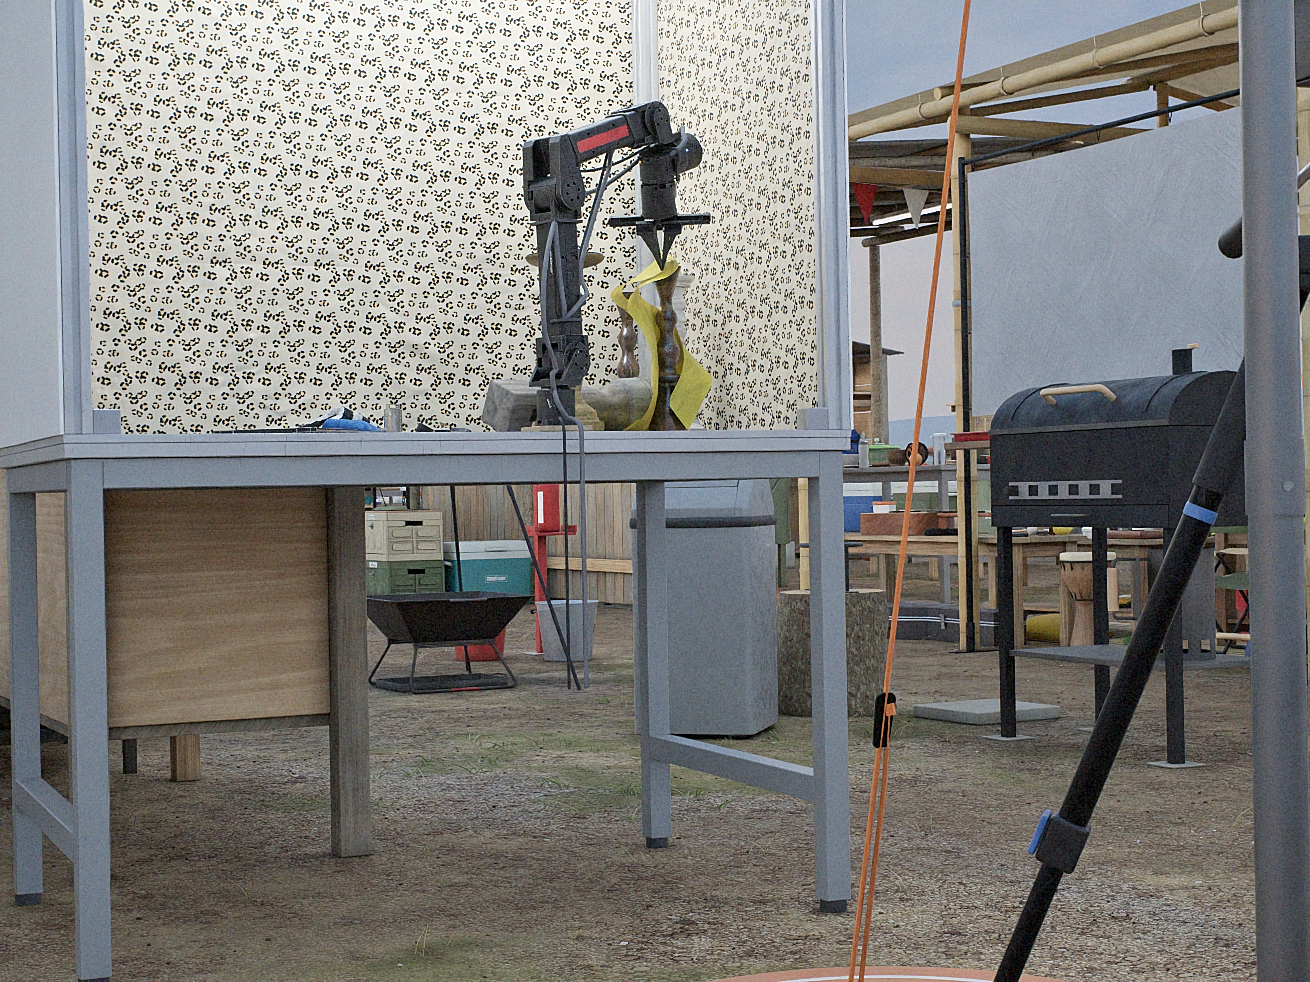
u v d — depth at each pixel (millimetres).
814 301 3644
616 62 4242
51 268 3080
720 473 3452
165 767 5647
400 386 4061
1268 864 1159
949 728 6209
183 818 4728
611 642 10093
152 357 3878
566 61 4200
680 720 6060
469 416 4115
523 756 5733
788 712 6649
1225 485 1784
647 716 4205
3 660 4693
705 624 6040
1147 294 8009
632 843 4270
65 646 4067
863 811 4637
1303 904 1157
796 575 17706
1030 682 7621
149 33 3881
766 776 3724
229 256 3935
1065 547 9233
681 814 4643
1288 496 1154
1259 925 1166
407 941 3368
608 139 3450
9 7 3471
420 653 9616
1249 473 1165
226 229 3933
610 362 4231
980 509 18971
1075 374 8406
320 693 4192
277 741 6205
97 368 3839
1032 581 15748
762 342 3830
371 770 5339
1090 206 8303
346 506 4173
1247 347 1167
